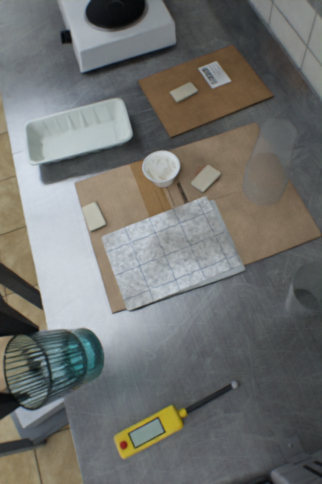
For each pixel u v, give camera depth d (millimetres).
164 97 896
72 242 767
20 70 981
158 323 688
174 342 673
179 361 659
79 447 614
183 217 759
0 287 1704
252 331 670
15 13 1083
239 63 924
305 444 591
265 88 885
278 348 655
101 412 634
